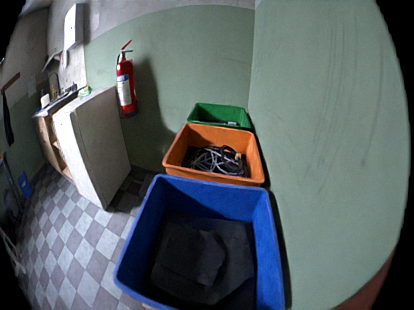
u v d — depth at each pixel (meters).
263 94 0.573
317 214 0.165
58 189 1.059
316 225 0.161
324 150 0.167
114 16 0.758
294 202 0.256
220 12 0.702
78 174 0.868
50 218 0.726
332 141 0.145
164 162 0.461
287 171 0.313
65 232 0.722
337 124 0.132
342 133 0.120
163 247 0.339
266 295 0.208
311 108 0.211
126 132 1.277
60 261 0.495
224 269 0.296
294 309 0.133
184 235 0.358
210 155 0.667
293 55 0.271
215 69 0.889
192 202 0.438
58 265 0.455
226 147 0.640
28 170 0.800
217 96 0.973
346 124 0.109
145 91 1.049
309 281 0.130
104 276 0.617
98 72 1.019
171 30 0.805
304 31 0.196
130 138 1.300
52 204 0.864
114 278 0.179
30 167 0.861
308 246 0.168
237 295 0.255
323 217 0.146
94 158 0.877
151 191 0.367
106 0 0.672
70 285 0.412
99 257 0.710
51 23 0.627
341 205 0.108
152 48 0.881
